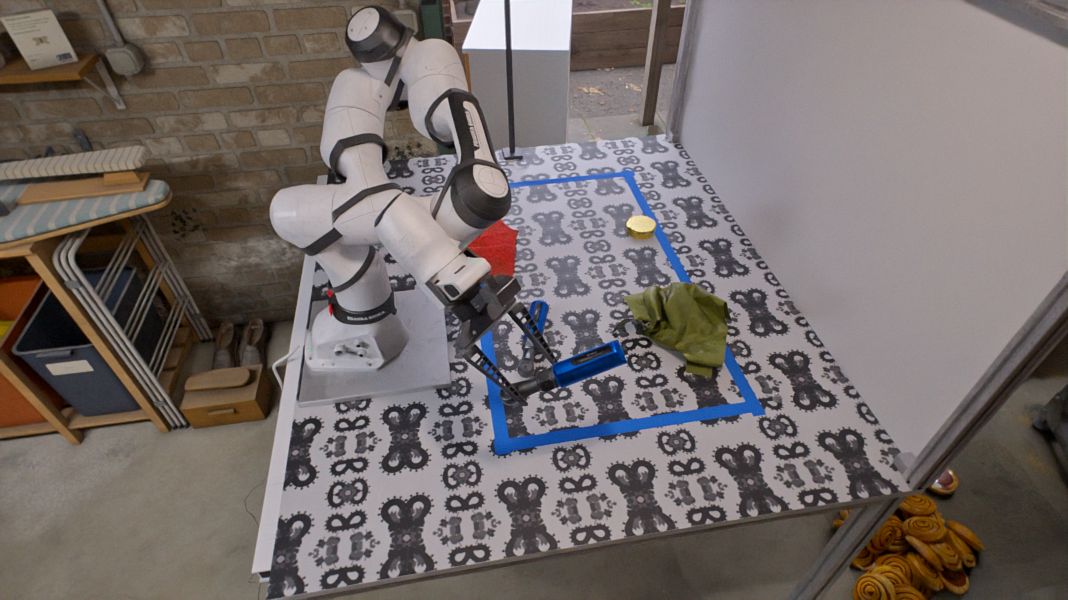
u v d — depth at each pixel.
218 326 2.597
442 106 0.995
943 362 1.005
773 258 1.493
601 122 3.929
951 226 0.956
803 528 1.921
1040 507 1.968
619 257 1.559
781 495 1.071
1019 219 0.843
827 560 1.350
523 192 1.785
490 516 1.047
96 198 1.711
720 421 1.186
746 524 1.086
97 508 2.003
